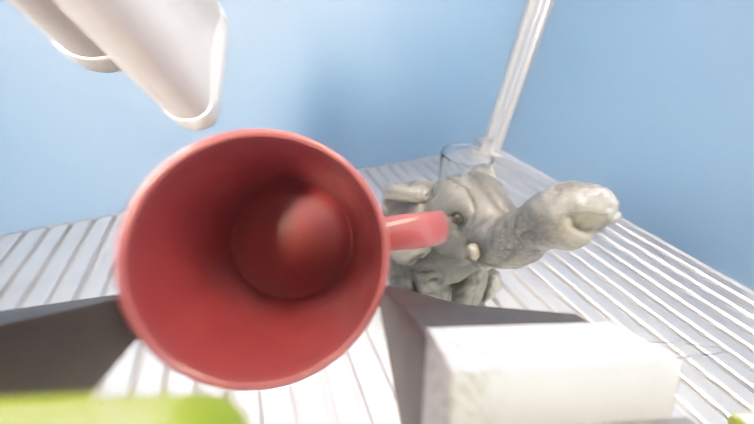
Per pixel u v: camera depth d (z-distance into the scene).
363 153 0.689
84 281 0.423
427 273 0.328
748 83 0.397
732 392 0.320
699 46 0.432
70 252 0.459
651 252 0.501
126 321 0.083
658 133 0.498
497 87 0.736
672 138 0.483
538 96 0.687
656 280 0.450
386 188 0.330
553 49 0.631
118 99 0.442
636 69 0.506
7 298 0.388
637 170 0.538
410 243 0.105
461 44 0.623
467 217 0.254
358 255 0.144
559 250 0.498
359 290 0.112
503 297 0.415
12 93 0.393
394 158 0.737
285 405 0.297
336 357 0.085
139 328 0.076
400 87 0.625
